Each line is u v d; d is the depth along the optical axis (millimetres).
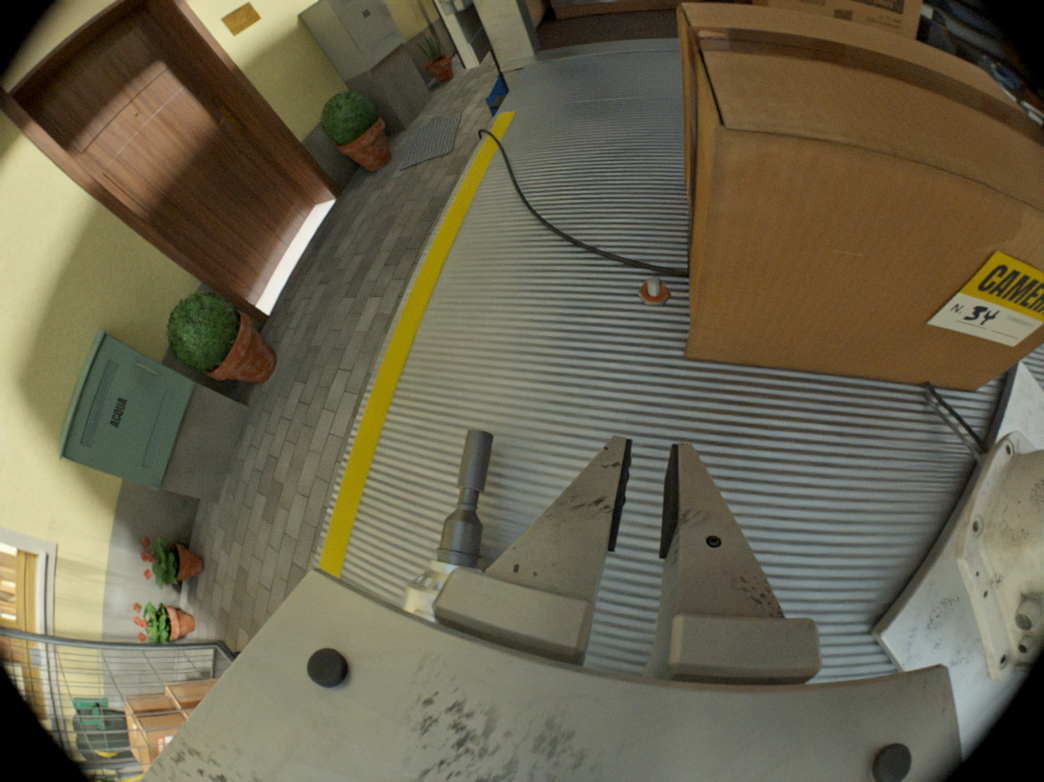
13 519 520
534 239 379
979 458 131
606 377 291
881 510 176
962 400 171
